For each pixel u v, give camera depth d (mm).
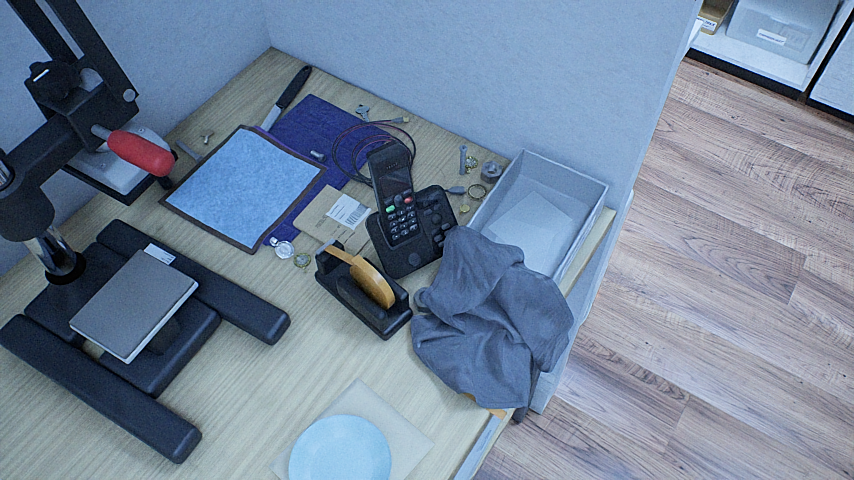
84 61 786
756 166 2152
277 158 1071
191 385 870
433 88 1081
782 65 2271
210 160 1074
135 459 816
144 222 1012
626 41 819
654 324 1839
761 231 2012
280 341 905
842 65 2074
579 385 1742
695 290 1899
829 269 1938
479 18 924
